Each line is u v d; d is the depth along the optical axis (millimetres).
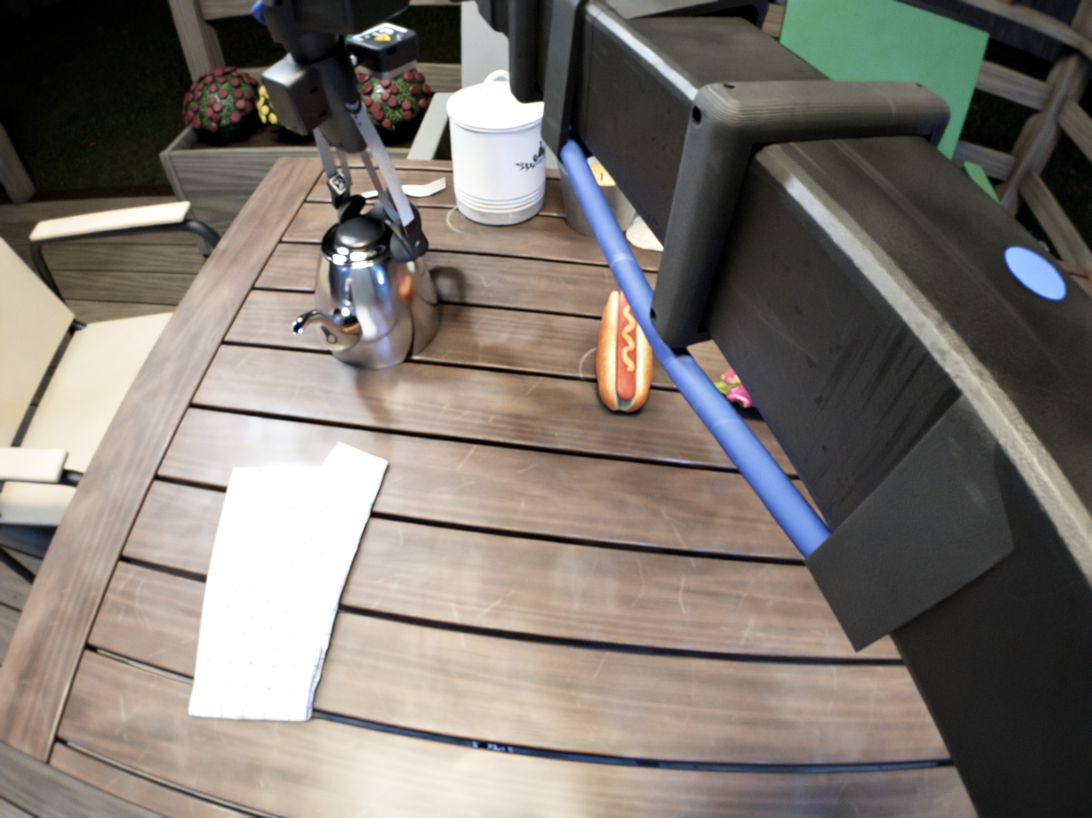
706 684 476
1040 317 73
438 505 570
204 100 1468
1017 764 63
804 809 413
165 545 533
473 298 728
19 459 671
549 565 538
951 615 75
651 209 140
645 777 433
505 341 689
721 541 552
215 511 557
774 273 99
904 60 1138
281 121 455
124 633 480
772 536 555
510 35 180
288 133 1654
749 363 114
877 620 88
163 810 395
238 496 566
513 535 565
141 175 2227
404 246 586
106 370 1077
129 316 1732
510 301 726
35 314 1033
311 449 601
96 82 2890
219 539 539
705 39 126
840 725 451
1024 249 82
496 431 619
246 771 422
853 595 93
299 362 667
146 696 449
